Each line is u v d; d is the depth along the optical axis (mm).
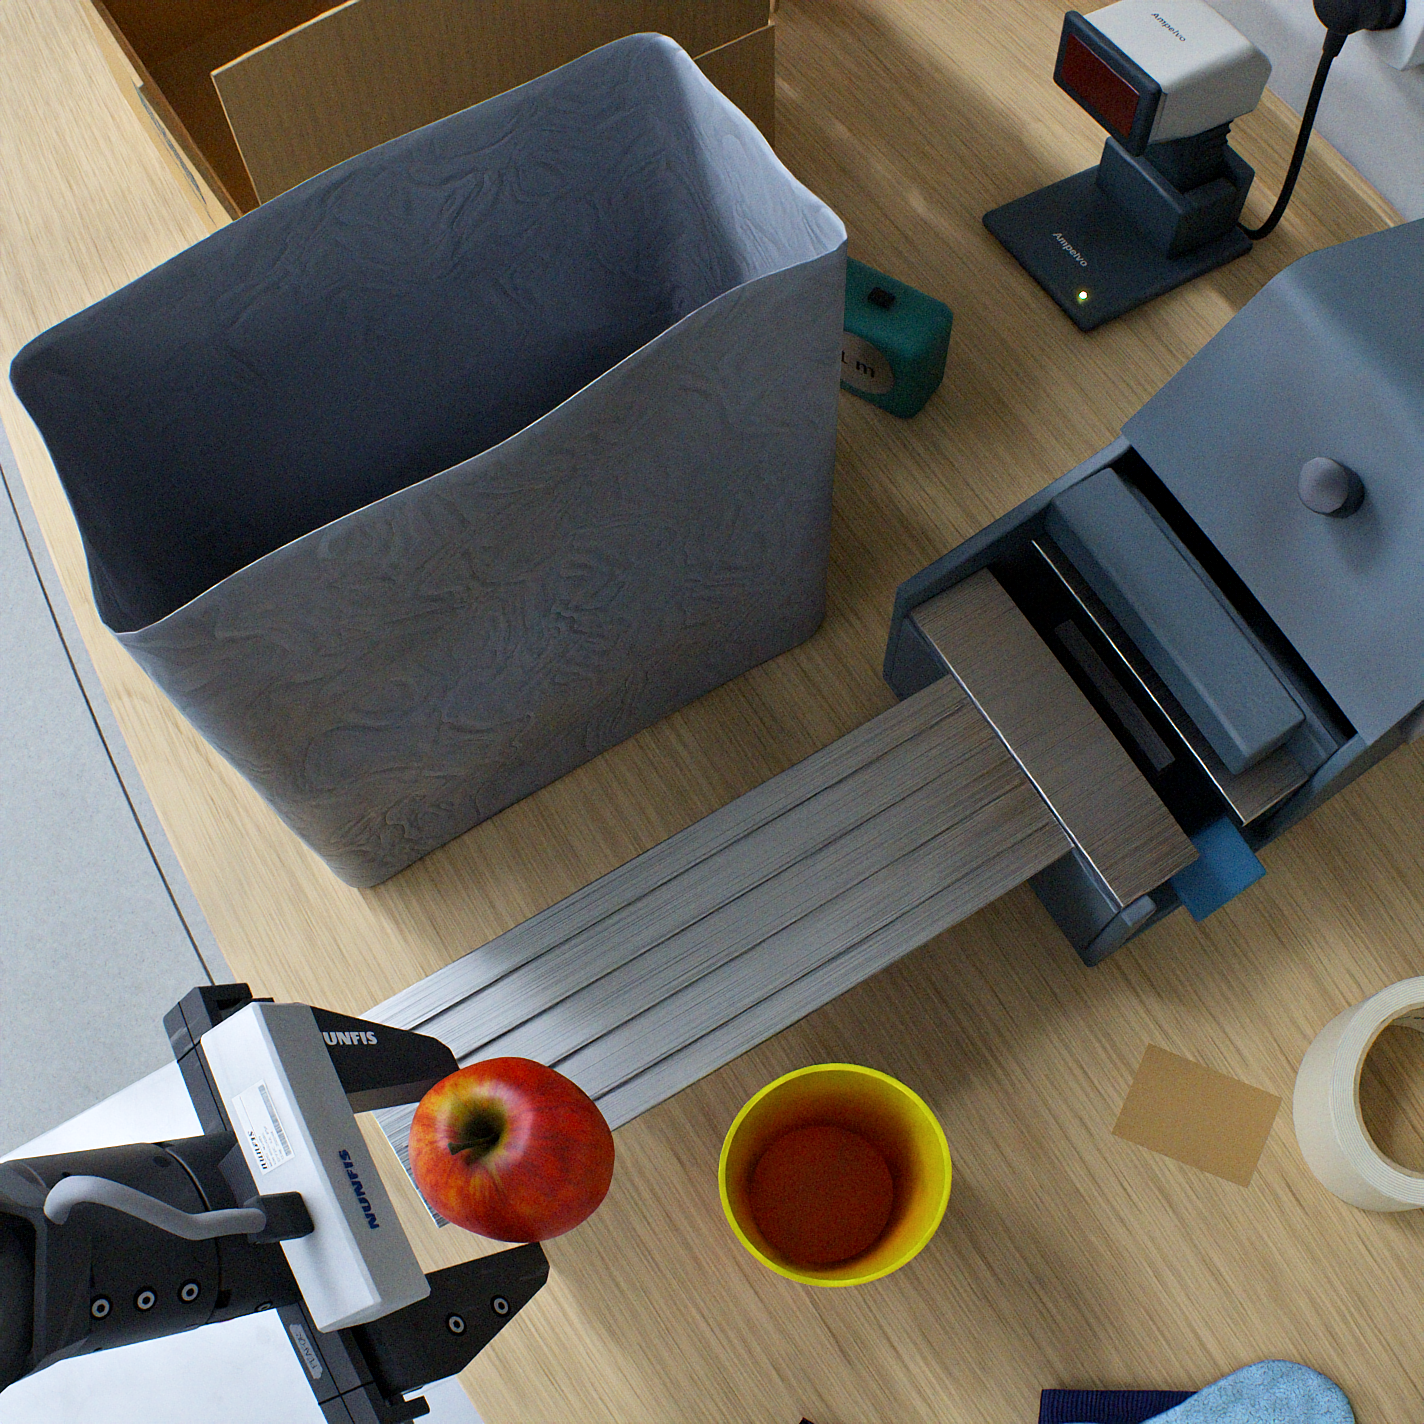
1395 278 554
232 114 503
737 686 701
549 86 481
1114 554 590
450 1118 465
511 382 608
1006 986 644
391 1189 617
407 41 526
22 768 1664
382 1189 378
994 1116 623
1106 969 645
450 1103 469
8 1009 1552
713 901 580
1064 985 643
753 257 525
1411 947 642
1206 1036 632
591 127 514
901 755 600
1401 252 565
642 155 543
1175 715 600
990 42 864
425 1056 490
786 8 879
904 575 720
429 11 518
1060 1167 613
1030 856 583
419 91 558
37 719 1687
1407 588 530
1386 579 536
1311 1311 581
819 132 833
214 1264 366
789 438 528
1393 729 551
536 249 554
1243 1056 627
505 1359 588
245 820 682
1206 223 760
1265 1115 616
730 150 487
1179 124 656
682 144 529
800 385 496
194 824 682
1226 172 746
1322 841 663
